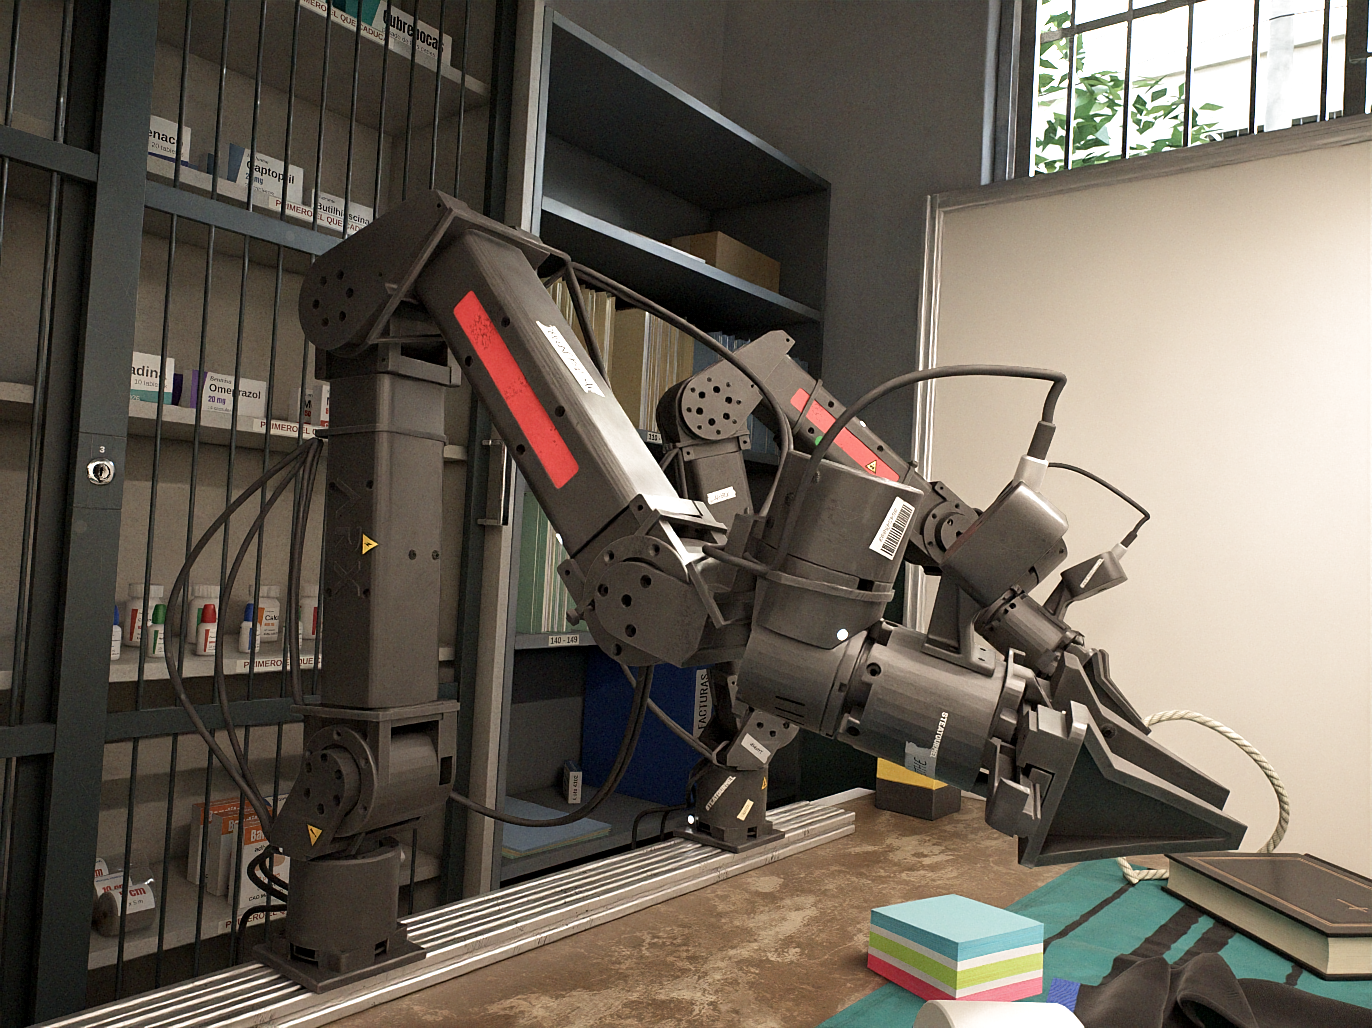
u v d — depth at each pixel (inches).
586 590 18.88
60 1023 19.52
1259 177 39.98
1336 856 37.05
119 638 48.27
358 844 22.42
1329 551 37.76
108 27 43.39
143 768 58.19
